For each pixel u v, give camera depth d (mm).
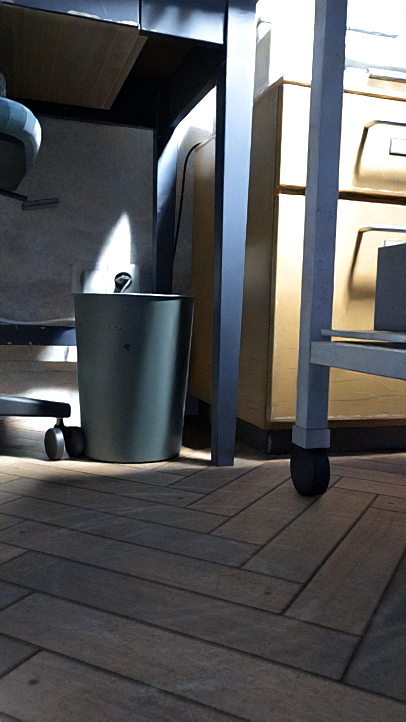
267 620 475
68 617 471
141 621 468
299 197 958
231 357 933
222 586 532
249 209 1055
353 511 748
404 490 847
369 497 809
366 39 1050
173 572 557
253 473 912
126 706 368
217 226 929
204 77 1053
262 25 1051
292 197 954
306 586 537
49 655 420
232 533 660
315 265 769
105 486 822
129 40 883
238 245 919
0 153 833
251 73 899
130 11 842
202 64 1063
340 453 1064
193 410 1423
